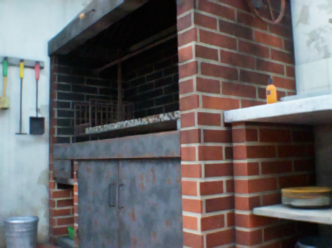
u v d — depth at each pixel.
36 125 2.951
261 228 1.578
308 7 1.985
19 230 2.547
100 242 2.254
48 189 3.011
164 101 2.921
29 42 3.025
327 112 1.329
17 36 2.968
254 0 1.785
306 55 1.989
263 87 1.838
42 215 2.960
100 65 3.277
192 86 1.575
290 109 1.355
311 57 1.963
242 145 1.579
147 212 1.846
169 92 2.871
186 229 1.569
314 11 1.955
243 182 1.565
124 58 2.822
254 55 1.818
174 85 2.823
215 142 1.592
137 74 3.268
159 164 1.778
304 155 1.835
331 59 1.853
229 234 1.594
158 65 3.008
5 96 2.819
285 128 1.753
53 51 2.987
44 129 2.963
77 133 2.977
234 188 1.606
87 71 3.193
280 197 1.681
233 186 1.637
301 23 2.019
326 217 1.280
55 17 3.187
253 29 1.834
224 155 1.619
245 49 1.779
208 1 1.650
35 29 3.066
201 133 1.546
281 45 1.973
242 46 1.767
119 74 2.886
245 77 1.758
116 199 2.109
